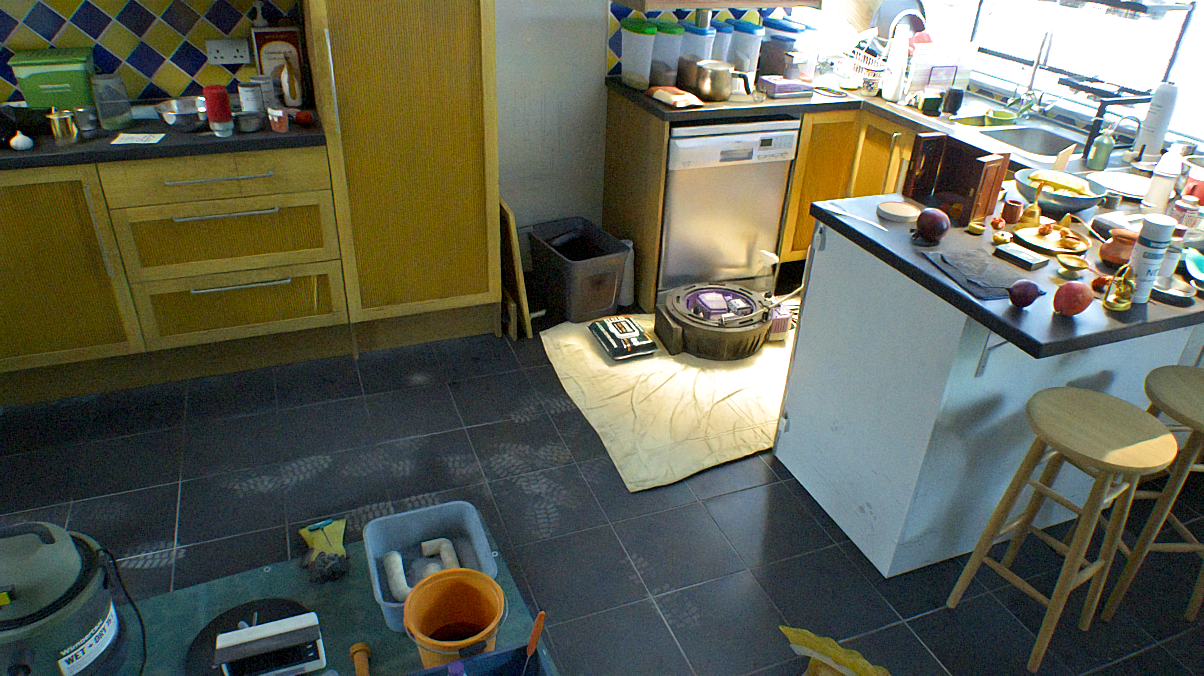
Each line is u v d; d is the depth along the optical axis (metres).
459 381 3.085
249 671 1.432
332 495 2.506
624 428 2.849
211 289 2.791
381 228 2.948
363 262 2.987
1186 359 2.325
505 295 3.367
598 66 3.578
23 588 1.656
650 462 2.692
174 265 2.737
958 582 2.167
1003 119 3.176
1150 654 2.095
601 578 2.258
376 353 3.234
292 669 1.468
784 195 3.550
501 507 2.491
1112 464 1.733
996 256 2.036
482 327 3.381
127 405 2.863
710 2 3.220
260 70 2.946
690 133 3.211
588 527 2.431
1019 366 2.034
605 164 3.806
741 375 3.184
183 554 2.267
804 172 3.524
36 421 2.760
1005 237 2.090
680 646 2.071
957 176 2.385
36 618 1.663
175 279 2.761
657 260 3.460
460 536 2.363
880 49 3.788
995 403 2.074
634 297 3.723
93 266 2.646
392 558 2.218
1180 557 2.411
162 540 2.309
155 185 2.593
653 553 2.349
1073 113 3.177
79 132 2.516
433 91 2.777
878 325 2.160
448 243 3.074
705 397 3.043
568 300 3.445
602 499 2.542
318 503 2.472
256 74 3.084
